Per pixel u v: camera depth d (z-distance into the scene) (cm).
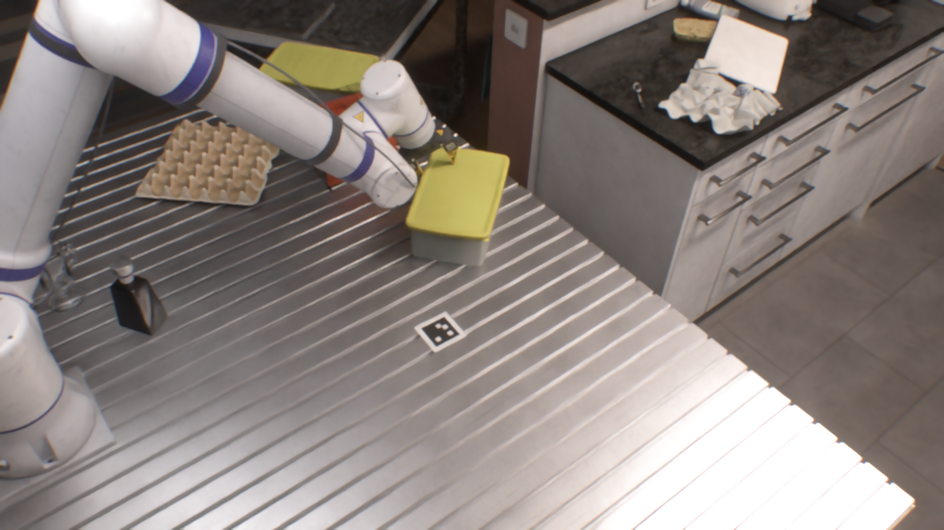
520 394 152.1
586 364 159.0
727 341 267.8
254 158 203.0
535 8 207.6
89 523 132.3
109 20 104.2
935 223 312.4
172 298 168.8
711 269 242.9
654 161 207.9
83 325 163.1
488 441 144.5
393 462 141.2
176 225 185.9
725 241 236.7
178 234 183.1
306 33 255.3
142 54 107.8
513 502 135.9
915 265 295.3
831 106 228.1
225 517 133.3
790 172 237.8
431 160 187.5
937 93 277.9
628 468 141.0
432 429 146.3
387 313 166.5
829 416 246.7
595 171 229.3
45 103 120.1
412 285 172.4
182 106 118.2
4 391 124.9
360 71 215.9
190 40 112.3
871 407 249.4
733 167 209.3
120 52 106.2
